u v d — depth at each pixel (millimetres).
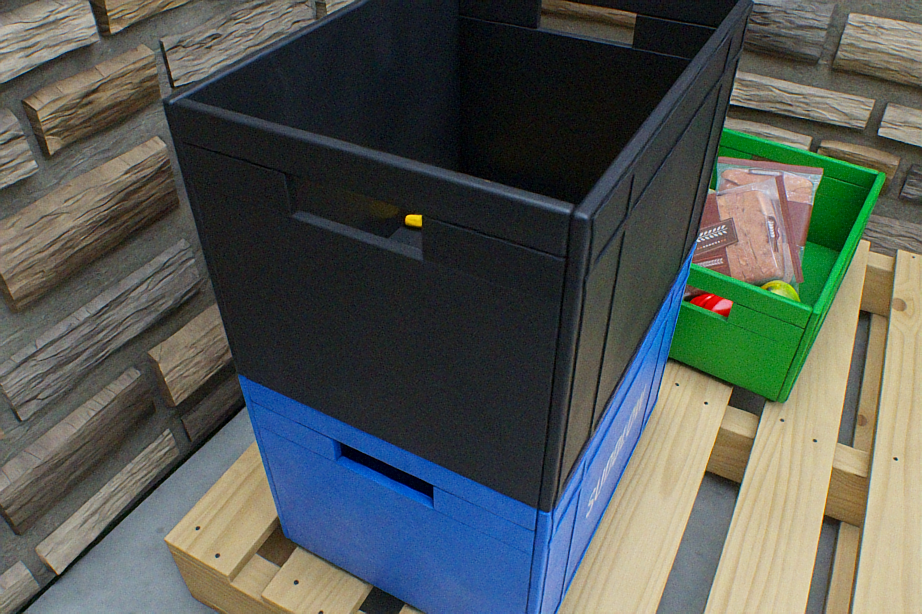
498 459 527
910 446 918
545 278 406
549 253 397
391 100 714
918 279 1178
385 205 767
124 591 920
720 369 988
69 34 695
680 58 688
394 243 460
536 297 418
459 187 399
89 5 699
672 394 991
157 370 962
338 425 611
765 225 978
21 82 688
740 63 1335
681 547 965
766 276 980
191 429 1064
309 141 436
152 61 791
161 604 907
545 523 545
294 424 648
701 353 992
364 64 656
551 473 506
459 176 401
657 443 928
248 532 834
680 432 941
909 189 1294
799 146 1350
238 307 582
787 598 766
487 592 653
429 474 585
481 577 642
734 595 770
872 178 1112
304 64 584
